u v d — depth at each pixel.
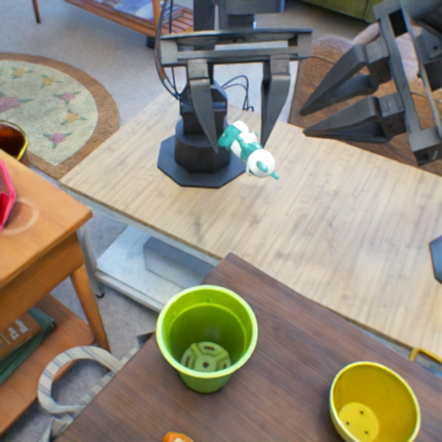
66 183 0.960
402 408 0.529
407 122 0.358
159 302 1.146
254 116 1.146
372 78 0.405
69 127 1.834
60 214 0.722
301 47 0.436
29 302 0.744
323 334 0.639
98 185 0.959
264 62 0.459
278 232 0.887
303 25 2.552
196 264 1.097
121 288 1.184
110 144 1.052
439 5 0.282
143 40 2.370
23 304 0.734
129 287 1.186
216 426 0.551
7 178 0.683
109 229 1.490
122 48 2.305
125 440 0.537
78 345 1.014
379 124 0.405
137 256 1.233
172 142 1.050
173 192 0.952
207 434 0.545
